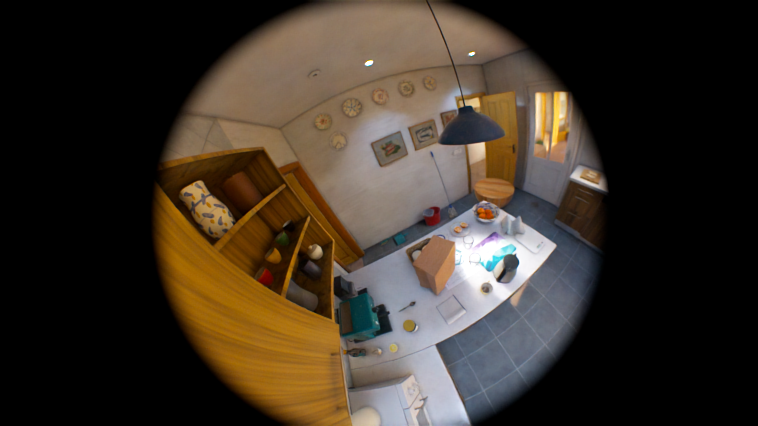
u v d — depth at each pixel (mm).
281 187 559
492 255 832
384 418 229
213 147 406
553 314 644
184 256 100
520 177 1992
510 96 1162
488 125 333
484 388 542
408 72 1331
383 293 1005
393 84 1406
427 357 540
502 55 869
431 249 747
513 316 909
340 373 260
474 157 3629
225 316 126
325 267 680
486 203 1124
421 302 833
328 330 354
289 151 1458
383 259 1285
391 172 2114
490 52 828
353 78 1074
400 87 1431
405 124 1759
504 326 893
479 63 1247
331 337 343
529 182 1833
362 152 1845
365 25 374
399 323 773
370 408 268
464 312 647
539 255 616
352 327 605
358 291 1085
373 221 2512
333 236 2221
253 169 510
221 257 183
